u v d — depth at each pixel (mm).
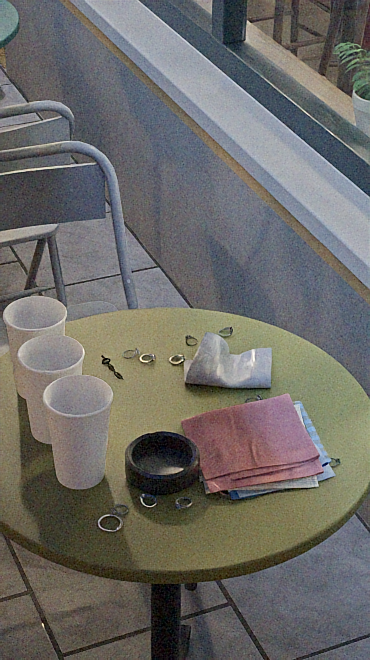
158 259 3529
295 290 2730
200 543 1548
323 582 2493
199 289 3276
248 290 2973
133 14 3440
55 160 2608
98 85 3704
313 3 5409
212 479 1636
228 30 3054
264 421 1727
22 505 1601
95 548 1537
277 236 2758
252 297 2960
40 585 2472
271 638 2367
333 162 2659
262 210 2803
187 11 3265
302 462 1659
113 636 2365
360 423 1757
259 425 1721
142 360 1872
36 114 4381
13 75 4607
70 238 3641
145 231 3583
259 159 2687
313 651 2342
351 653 2337
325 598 2456
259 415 1734
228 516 1590
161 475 1605
